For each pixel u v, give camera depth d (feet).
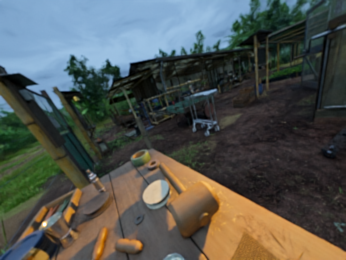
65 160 3.310
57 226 0.965
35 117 2.671
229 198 0.984
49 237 1.051
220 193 1.051
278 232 0.700
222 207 0.933
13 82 2.561
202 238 0.786
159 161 1.912
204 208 0.780
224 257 0.672
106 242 0.958
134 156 2.091
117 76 61.546
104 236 0.962
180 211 0.761
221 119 10.486
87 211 1.238
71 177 3.429
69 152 5.655
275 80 20.052
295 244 0.636
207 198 0.809
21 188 9.737
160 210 1.078
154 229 0.937
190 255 0.725
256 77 12.899
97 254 0.844
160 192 1.166
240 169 4.493
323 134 4.862
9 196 8.449
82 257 0.907
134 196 1.347
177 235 0.848
